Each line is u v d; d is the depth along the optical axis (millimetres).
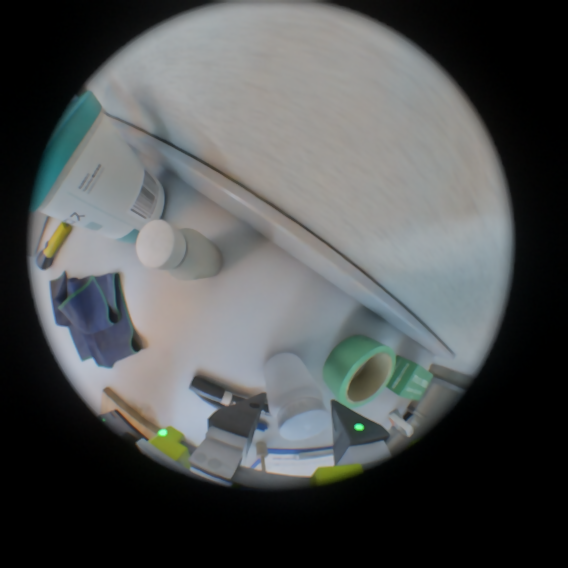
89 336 109
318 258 137
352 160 57
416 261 76
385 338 181
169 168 174
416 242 65
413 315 144
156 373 130
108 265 149
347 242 119
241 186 148
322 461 101
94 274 141
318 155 66
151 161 191
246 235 187
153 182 146
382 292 132
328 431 132
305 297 181
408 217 58
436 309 93
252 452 108
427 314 114
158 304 154
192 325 156
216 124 82
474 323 52
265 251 186
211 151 117
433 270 67
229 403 121
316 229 134
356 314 184
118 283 147
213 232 182
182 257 86
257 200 133
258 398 83
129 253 160
